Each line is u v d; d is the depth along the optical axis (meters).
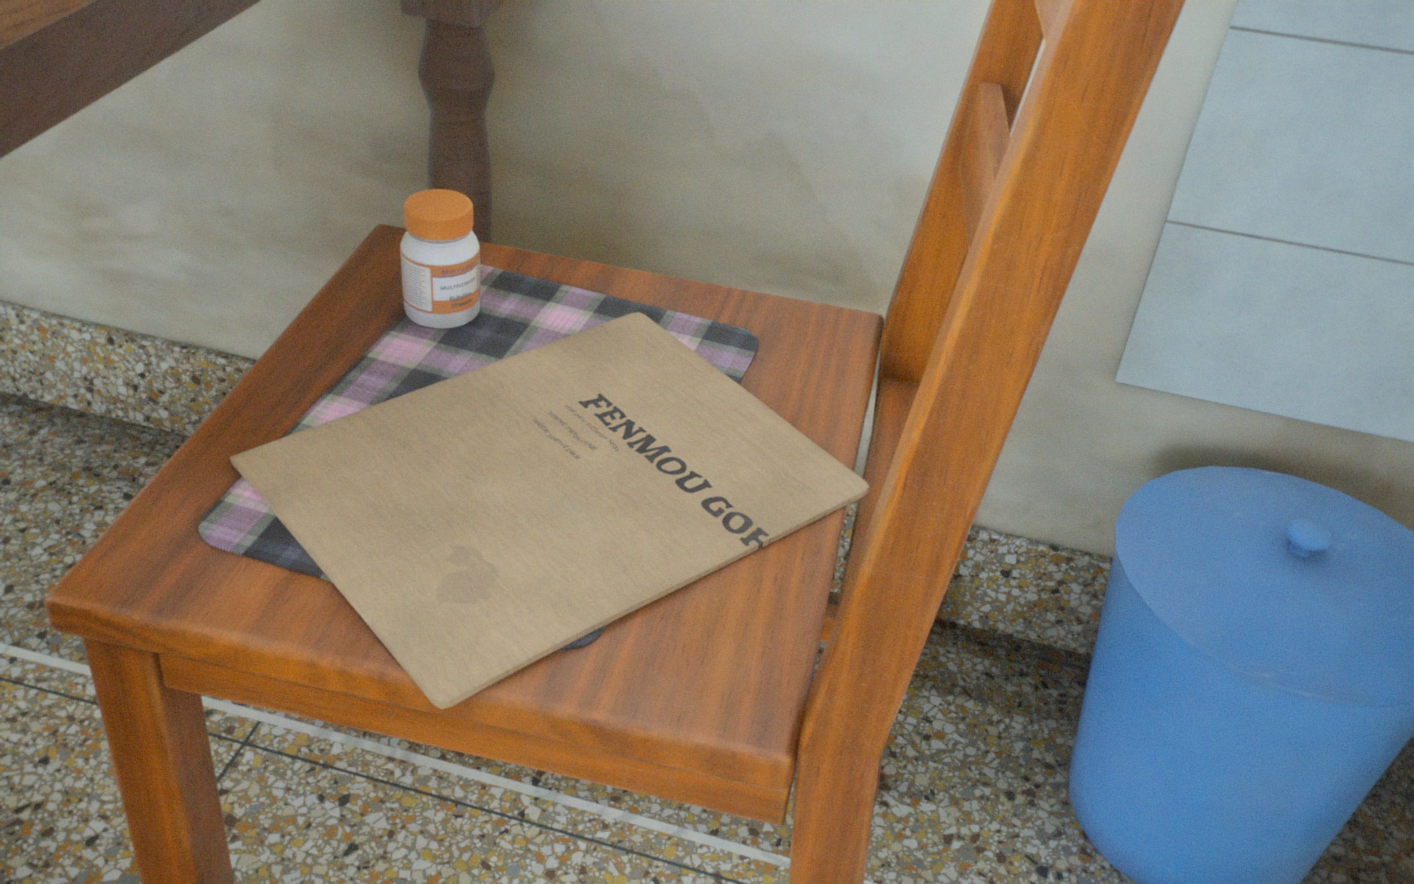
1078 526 1.250
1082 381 1.167
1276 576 0.982
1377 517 1.075
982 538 1.272
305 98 1.219
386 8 1.148
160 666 0.696
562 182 1.195
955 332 0.483
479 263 0.874
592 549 0.713
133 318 1.422
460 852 1.089
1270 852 1.042
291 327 0.867
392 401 0.803
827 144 1.109
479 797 1.132
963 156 0.817
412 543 0.707
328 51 1.186
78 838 1.078
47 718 1.168
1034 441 1.212
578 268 0.953
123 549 0.697
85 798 1.107
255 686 0.687
